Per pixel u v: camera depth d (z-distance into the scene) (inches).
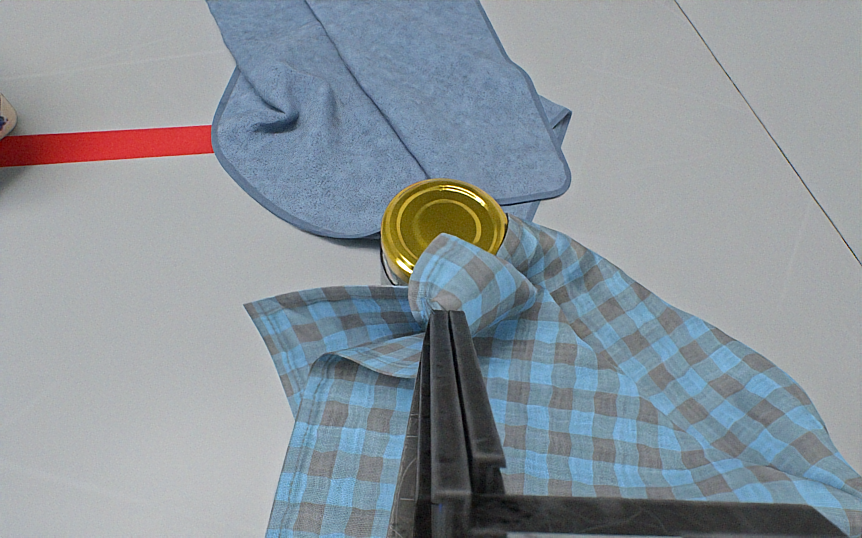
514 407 8.25
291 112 10.59
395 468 7.64
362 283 9.32
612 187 11.27
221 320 8.65
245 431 7.77
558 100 12.60
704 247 10.67
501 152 11.14
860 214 10.76
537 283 8.76
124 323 8.44
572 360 8.41
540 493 7.56
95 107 10.82
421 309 5.75
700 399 8.65
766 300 10.13
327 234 9.40
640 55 13.96
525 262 7.78
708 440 8.26
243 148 10.51
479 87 11.99
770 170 12.13
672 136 12.37
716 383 8.68
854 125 10.66
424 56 12.44
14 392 7.69
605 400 8.25
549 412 8.24
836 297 10.36
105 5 12.58
